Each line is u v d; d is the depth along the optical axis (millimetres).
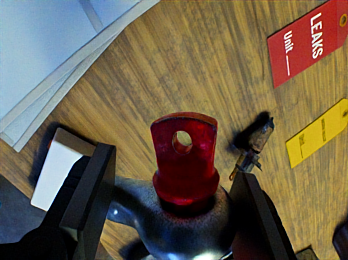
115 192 90
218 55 233
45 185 245
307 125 311
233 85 254
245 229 75
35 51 175
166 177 72
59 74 189
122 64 219
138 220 79
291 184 376
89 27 176
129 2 173
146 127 261
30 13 160
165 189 71
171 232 68
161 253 68
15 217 1517
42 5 159
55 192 253
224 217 72
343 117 316
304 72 263
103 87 227
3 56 170
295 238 492
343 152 364
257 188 80
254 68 248
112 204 89
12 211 1482
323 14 226
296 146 326
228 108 269
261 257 62
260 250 63
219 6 208
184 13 205
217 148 299
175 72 233
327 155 357
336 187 419
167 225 69
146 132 264
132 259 364
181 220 69
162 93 243
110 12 174
